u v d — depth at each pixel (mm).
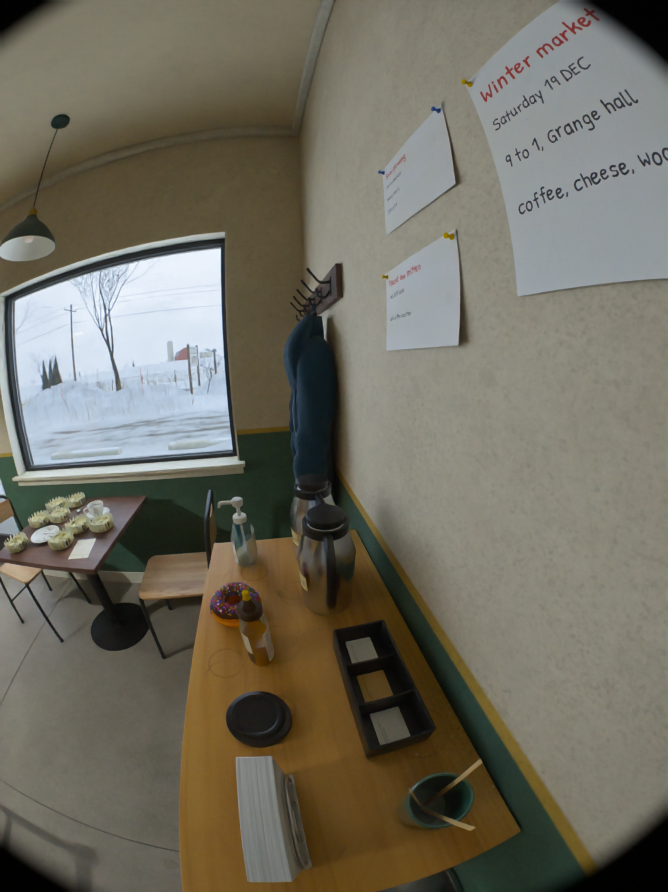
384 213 420
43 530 1019
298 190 1267
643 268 80
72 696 756
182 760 211
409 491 470
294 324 1484
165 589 1157
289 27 337
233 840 103
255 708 303
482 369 270
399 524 516
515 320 212
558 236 137
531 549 211
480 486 289
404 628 465
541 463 203
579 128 66
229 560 683
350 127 458
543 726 134
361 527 764
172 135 972
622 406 122
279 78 673
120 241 1168
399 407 485
